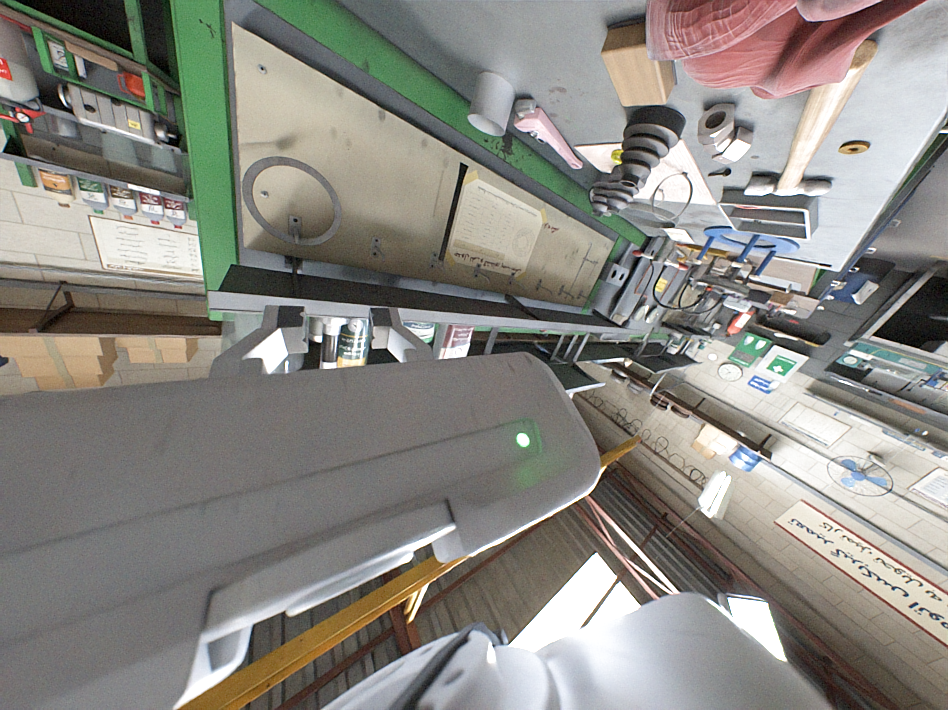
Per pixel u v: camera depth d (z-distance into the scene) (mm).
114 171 1752
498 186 663
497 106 450
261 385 82
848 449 3142
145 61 1263
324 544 53
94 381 1942
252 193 398
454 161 575
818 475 3318
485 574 2983
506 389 117
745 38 211
